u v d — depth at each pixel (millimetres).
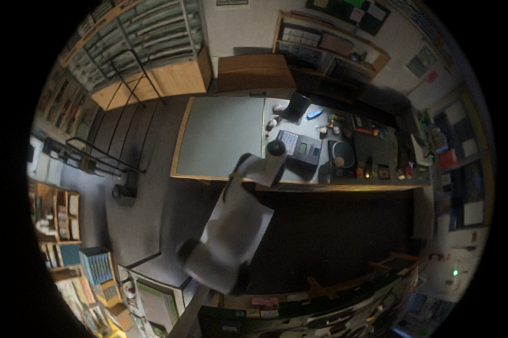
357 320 736
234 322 697
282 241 1694
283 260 1637
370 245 1753
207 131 949
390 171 1028
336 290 1374
